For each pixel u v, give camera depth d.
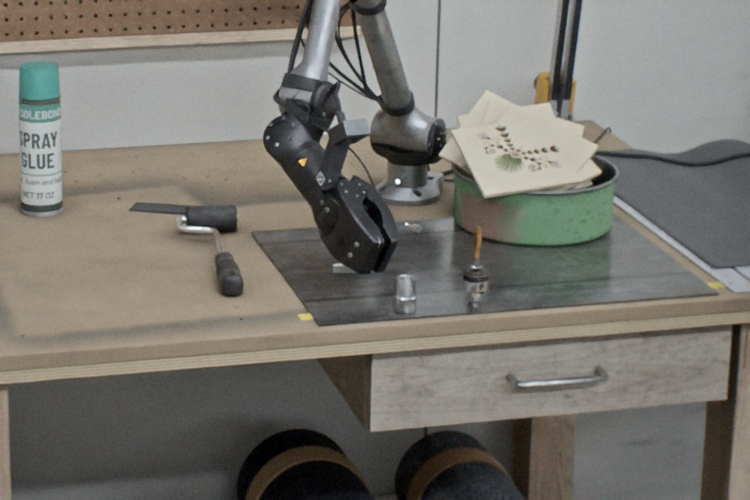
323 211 2.746
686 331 2.774
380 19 2.977
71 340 2.567
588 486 3.839
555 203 2.901
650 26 3.616
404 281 2.646
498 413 2.742
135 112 3.445
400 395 2.702
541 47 3.580
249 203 3.134
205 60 3.448
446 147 3.034
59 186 3.071
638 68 3.633
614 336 2.751
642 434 3.836
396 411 2.707
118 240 2.956
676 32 3.631
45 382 3.538
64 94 3.409
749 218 3.065
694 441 3.865
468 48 3.550
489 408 2.737
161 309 2.677
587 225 2.931
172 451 3.628
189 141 3.480
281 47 3.473
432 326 2.635
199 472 3.650
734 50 3.666
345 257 2.715
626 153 3.374
